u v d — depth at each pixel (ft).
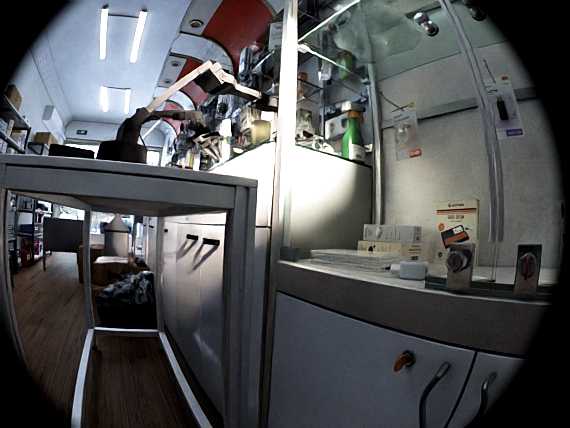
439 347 0.810
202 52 10.000
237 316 1.405
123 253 10.860
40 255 9.773
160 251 4.623
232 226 1.419
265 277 1.981
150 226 9.195
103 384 2.791
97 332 3.863
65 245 9.067
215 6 5.212
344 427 1.123
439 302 0.859
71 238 9.313
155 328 5.330
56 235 8.721
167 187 1.246
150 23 7.545
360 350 1.167
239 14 5.483
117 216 10.747
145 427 2.157
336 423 1.181
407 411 0.837
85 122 16.622
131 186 1.155
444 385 0.731
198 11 5.352
